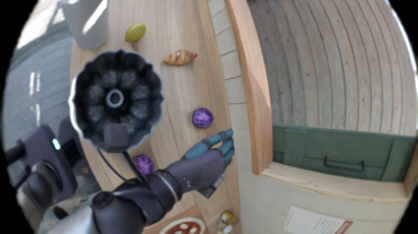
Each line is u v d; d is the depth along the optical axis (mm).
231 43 411
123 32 286
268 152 477
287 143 446
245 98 441
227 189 636
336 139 293
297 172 395
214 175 205
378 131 371
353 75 492
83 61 219
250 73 374
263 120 432
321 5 443
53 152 170
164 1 347
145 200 118
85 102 235
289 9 674
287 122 1070
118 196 101
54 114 515
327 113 751
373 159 166
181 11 404
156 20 350
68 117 516
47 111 446
